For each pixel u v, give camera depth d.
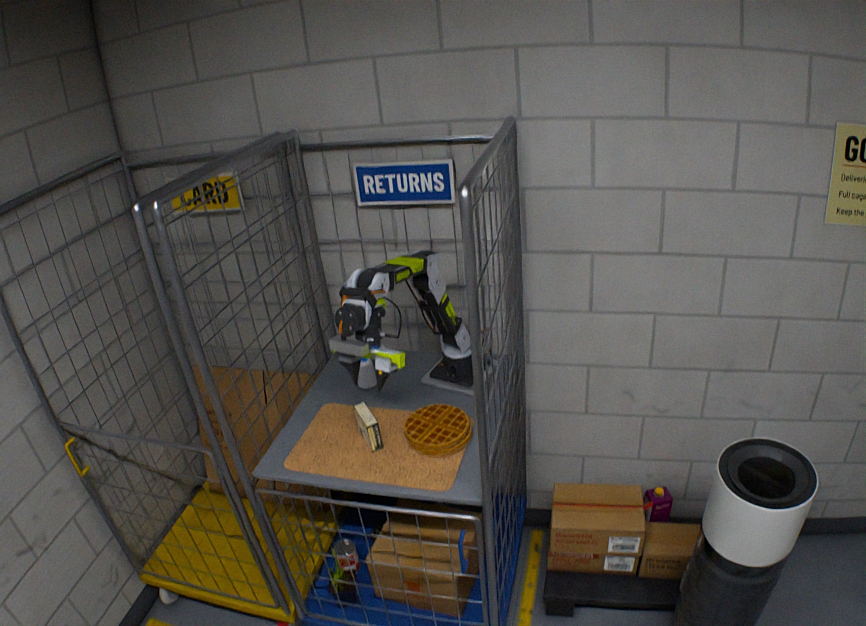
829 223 1.471
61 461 1.656
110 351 1.891
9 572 1.396
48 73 1.509
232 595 1.827
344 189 1.777
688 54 1.365
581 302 1.786
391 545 1.786
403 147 1.670
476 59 1.501
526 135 1.575
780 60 1.306
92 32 1.659
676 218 1.589
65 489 1.665
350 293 1.267
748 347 1.725
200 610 2.027
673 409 1.899
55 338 1.643
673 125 1.466
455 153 1.646
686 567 1.752
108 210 1.850
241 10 1.557
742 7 1.267
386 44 1.530
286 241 1.870
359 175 1.694
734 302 1.666
